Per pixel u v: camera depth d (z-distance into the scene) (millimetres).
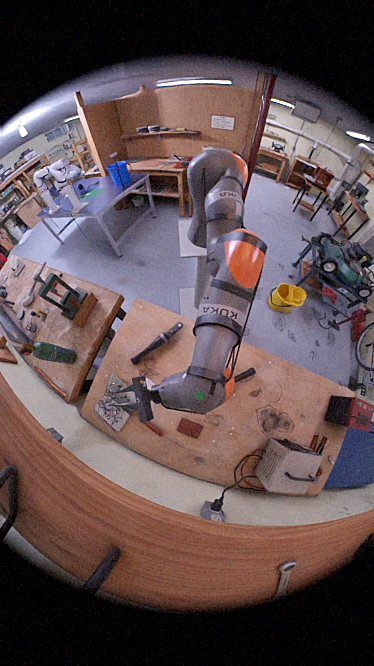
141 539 62
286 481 333
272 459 410
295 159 1954
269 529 71
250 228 2026
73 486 76
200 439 517
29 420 97
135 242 1932
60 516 61
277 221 2124
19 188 1517
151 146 1350
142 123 971
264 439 509
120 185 1310
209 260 448
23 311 680
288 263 1841
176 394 367
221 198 357
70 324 666
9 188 1277
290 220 2164
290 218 2186
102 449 418
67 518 61
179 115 836
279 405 546
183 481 429
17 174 1213
